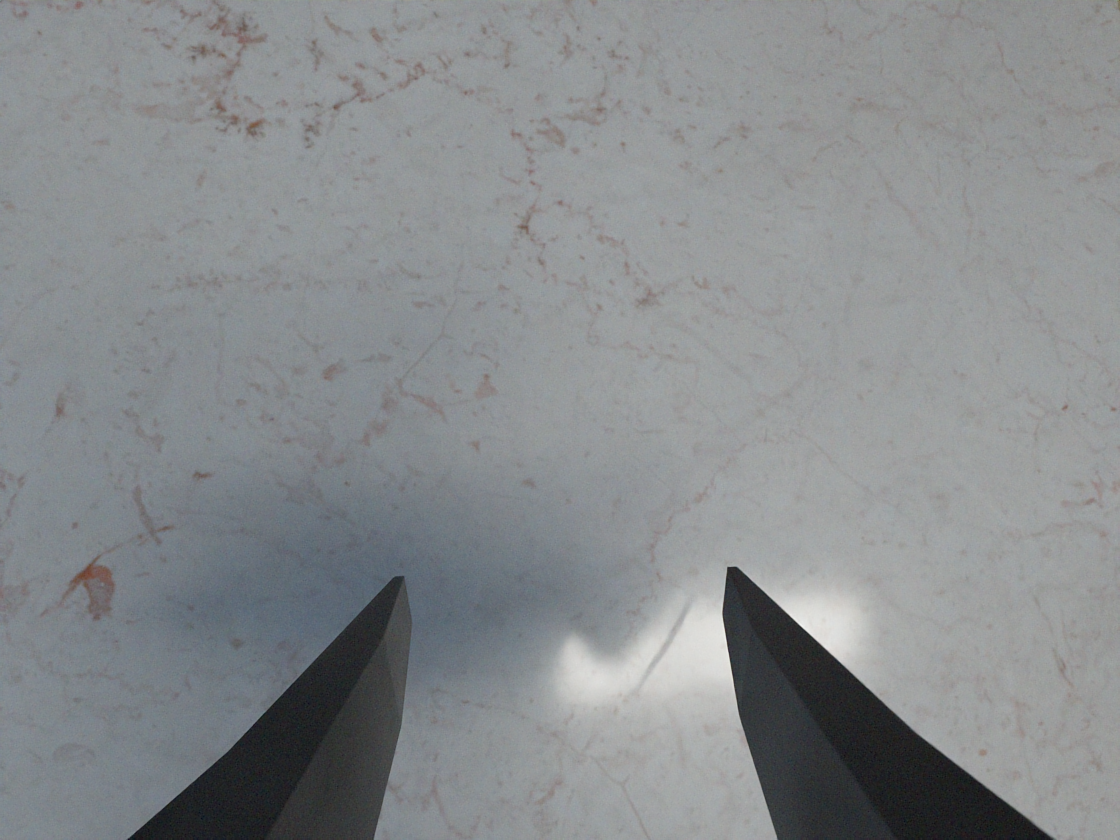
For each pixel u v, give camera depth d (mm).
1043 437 261
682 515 251
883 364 261
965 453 259
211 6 262
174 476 244
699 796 242
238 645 239
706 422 255
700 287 260
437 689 241
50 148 253
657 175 264
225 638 239
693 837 240
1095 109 276
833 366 260
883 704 87
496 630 244
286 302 252
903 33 275
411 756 239
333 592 243
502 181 261
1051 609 255
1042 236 269
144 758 234
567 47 267
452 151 261
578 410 253
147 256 251
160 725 236
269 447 247
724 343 259
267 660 239
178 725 236
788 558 252
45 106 255
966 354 263
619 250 260
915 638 251
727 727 245
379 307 254
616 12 270
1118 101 276
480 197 260
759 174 266
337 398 249
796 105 270
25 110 254
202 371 248
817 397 258
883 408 259
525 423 252
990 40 276
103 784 233
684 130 266
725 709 245
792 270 263
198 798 77
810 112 270
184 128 257
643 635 246
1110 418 263
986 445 260
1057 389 263
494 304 256
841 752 80
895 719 85
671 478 253
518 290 257
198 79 259
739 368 258
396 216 257
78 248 250
